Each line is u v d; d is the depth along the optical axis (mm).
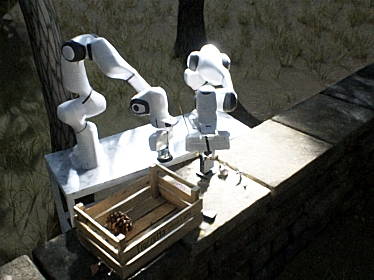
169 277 1701
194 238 1730
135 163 2342
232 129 2645
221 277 2006
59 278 1567
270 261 2402
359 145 2728
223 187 2018
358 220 2853
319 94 2887
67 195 2123
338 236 2726
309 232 2604
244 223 2004
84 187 2163
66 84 2100
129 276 1567
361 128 2504
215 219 1826
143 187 1884
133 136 2598
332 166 2532
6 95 4655
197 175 2107
